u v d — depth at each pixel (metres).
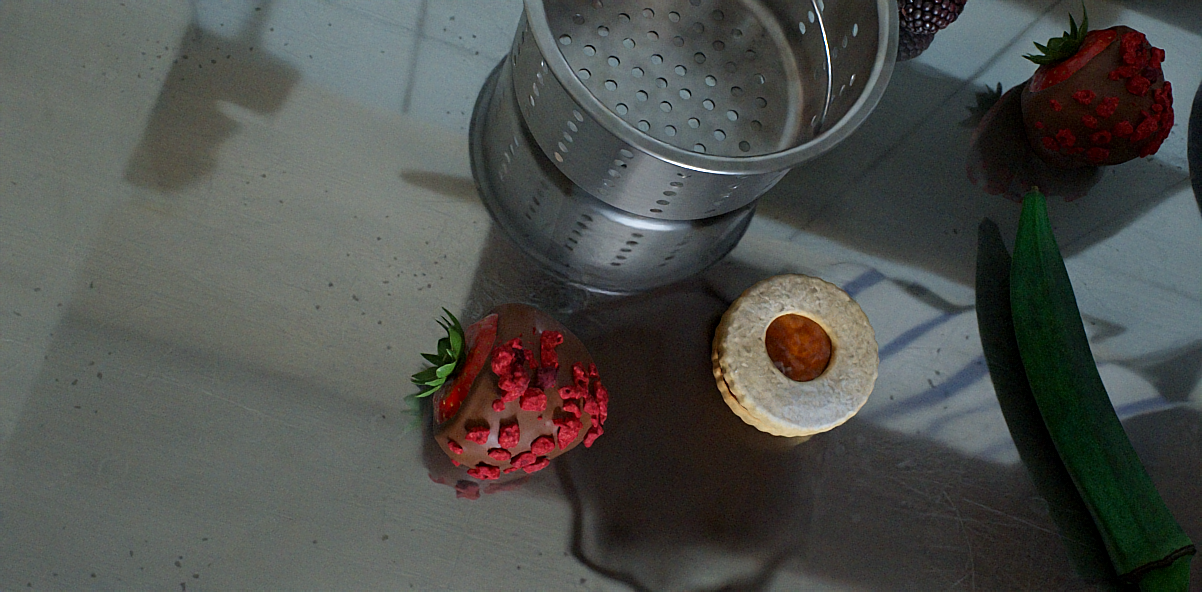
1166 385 0.415
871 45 0.363
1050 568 0.387
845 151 0.412
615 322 0.377
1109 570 0.391
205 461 0.340
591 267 0.381
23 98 0.356
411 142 0.379
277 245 0.361
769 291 0.372
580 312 0.376
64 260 0.346
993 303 0.409
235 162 0.365
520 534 0.353
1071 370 0.385
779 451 0.377
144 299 0.348
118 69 0.365
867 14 0.368
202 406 0.344
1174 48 0.456
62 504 0.329
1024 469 0.394
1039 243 0.396
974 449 0.392
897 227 0.409
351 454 0.349
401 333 0.362
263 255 0.359
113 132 0.359
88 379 0.339
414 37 0.389
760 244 0.396
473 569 0.348
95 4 0.369
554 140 0.370
